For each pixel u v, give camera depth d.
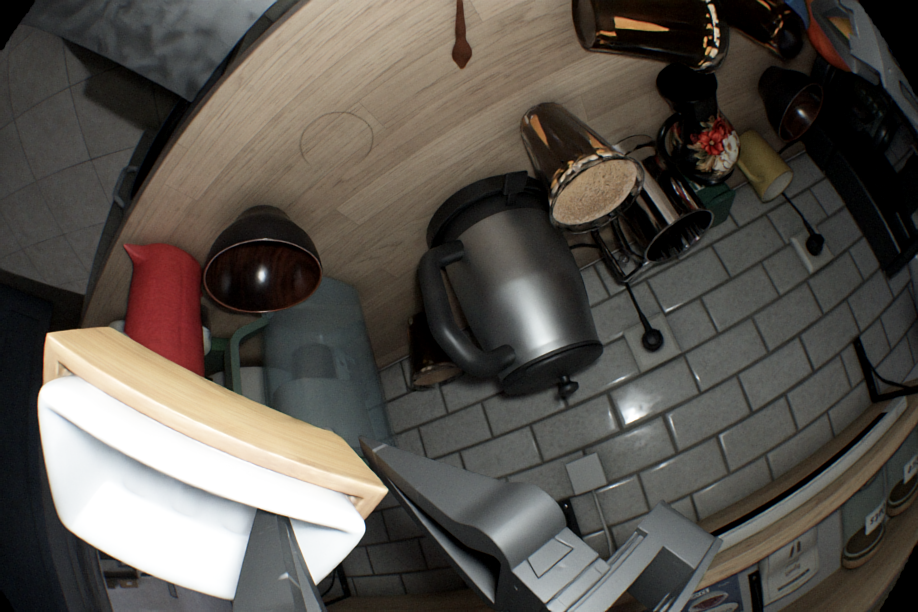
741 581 0.376
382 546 0.720
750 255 0.516
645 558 0.072
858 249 0.379
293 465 0.101
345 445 0.134
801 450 0.391
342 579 0.736
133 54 0.245
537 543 0.078
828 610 0.177
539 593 0.068
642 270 0.427
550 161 0.293
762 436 0.441
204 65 0.317
